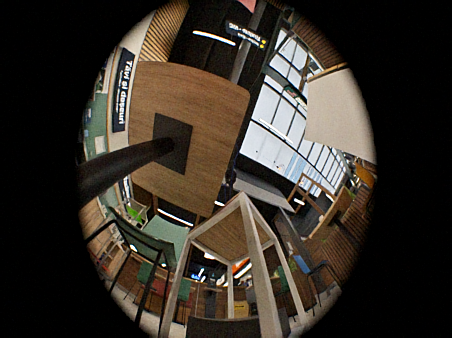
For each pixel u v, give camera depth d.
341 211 0.701
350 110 0.247
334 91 0.325
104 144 1.100
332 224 0.763
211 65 2.810
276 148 4.164
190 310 1.595
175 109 0.370
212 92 0.352
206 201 0.556
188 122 0.396
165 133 0.401
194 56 2.622
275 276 1.428
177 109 0.371
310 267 1.158
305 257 1.360
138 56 1.073
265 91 3.264
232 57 2.691
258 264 0.164
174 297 0.239
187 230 0.749
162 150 0.332
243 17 1.905
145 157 0.241
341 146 0.364
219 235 0.516
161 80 0.313
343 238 0.677
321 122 0.510
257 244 0.201
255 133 3.934
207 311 1.673
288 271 0.342
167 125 0.388
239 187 2.743
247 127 3.692
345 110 0.283
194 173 0.489
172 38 1.613
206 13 1.801
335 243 0.775
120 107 1.235
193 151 0.446
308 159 4.336
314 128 0.596
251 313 1.779
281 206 2.840
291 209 3.008
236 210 0.443
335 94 0.325
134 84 0.295
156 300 1.266
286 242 3.129
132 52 0.878
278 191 4.119
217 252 0.595
